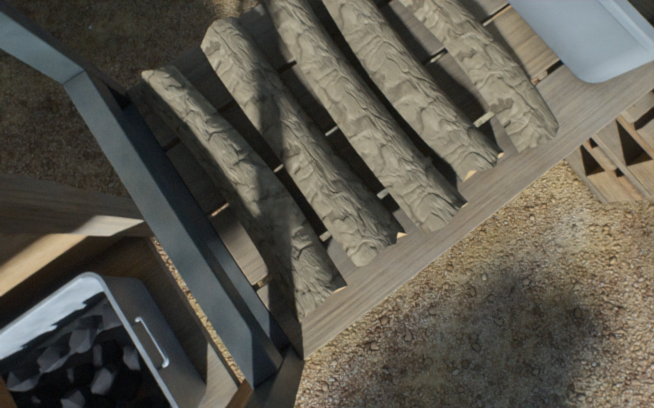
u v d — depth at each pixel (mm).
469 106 429
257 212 371
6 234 502
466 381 983
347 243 364
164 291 765
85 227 574
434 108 388
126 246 783
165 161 421
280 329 387
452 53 416
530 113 380
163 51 1169
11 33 280
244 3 1197
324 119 428
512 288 1026
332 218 369
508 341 1000
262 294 393
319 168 378
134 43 1175
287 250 362
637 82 433
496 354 995
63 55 325
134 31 1183
